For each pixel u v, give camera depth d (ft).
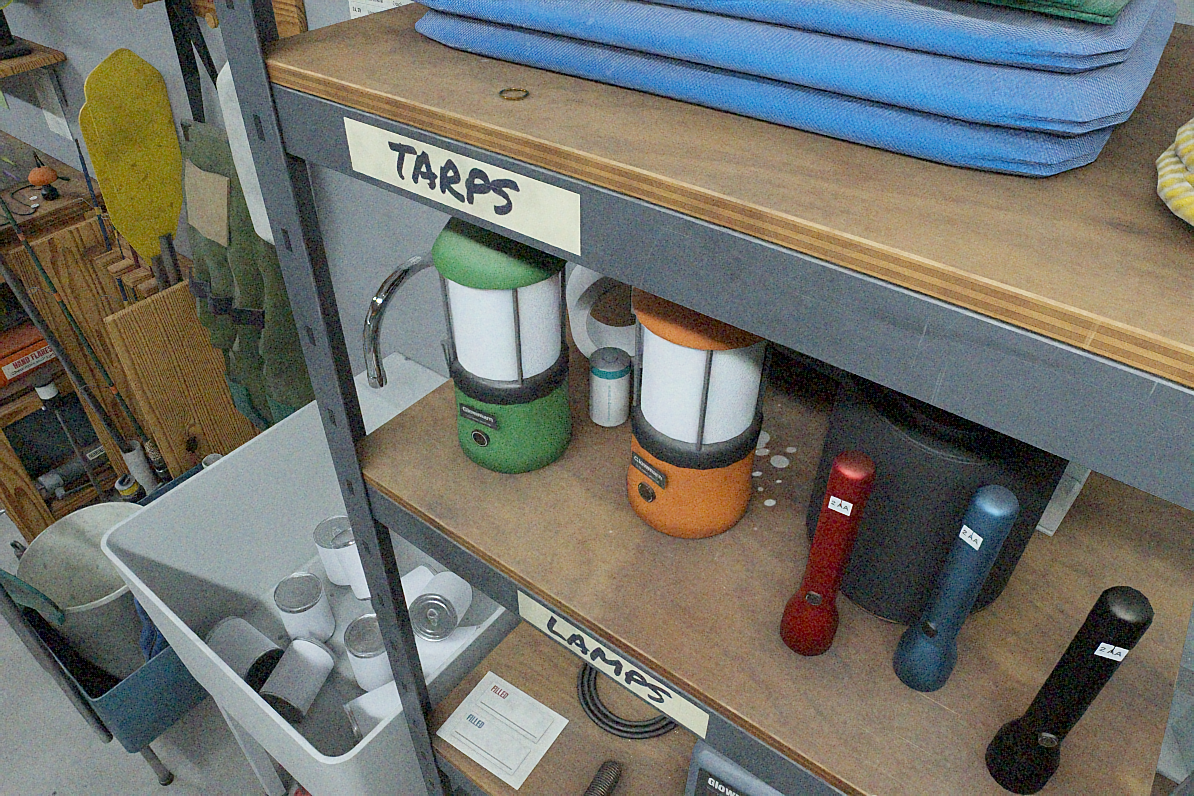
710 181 1.038
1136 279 0.854
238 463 4.317
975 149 1.039
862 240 0.920
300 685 4.076
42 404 6.837
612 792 2.884
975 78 1.003
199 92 4.761
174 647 4.149
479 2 1.374
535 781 2.916
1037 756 1.387
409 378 4.782
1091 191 1.028
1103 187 1.039
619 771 2.893
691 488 1.831
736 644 1.711
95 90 4.840
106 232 6.377
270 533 4.660
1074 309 0.809
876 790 1.462
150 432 7.603
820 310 0.999
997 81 0.996
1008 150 1.029
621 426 2.259
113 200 5.424
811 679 1.645
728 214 1.014
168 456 6.050
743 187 1.024
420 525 2.061
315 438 4.696
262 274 4.974
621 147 1.125
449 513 2.004
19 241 6.191
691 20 1.186
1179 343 0.762
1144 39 1.155
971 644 1.705
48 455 7.577
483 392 1.945
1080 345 0.822
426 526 2.041
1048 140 1.025
